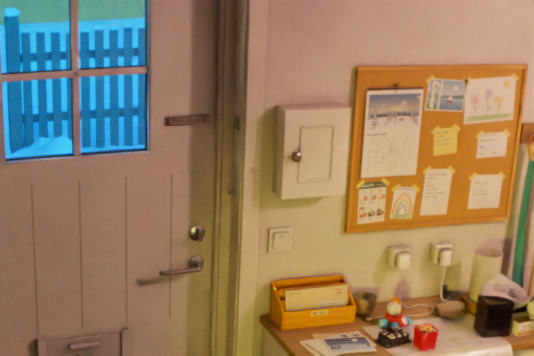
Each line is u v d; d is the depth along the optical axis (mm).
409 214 3297
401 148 3179
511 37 3128
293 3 2915
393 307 3197
